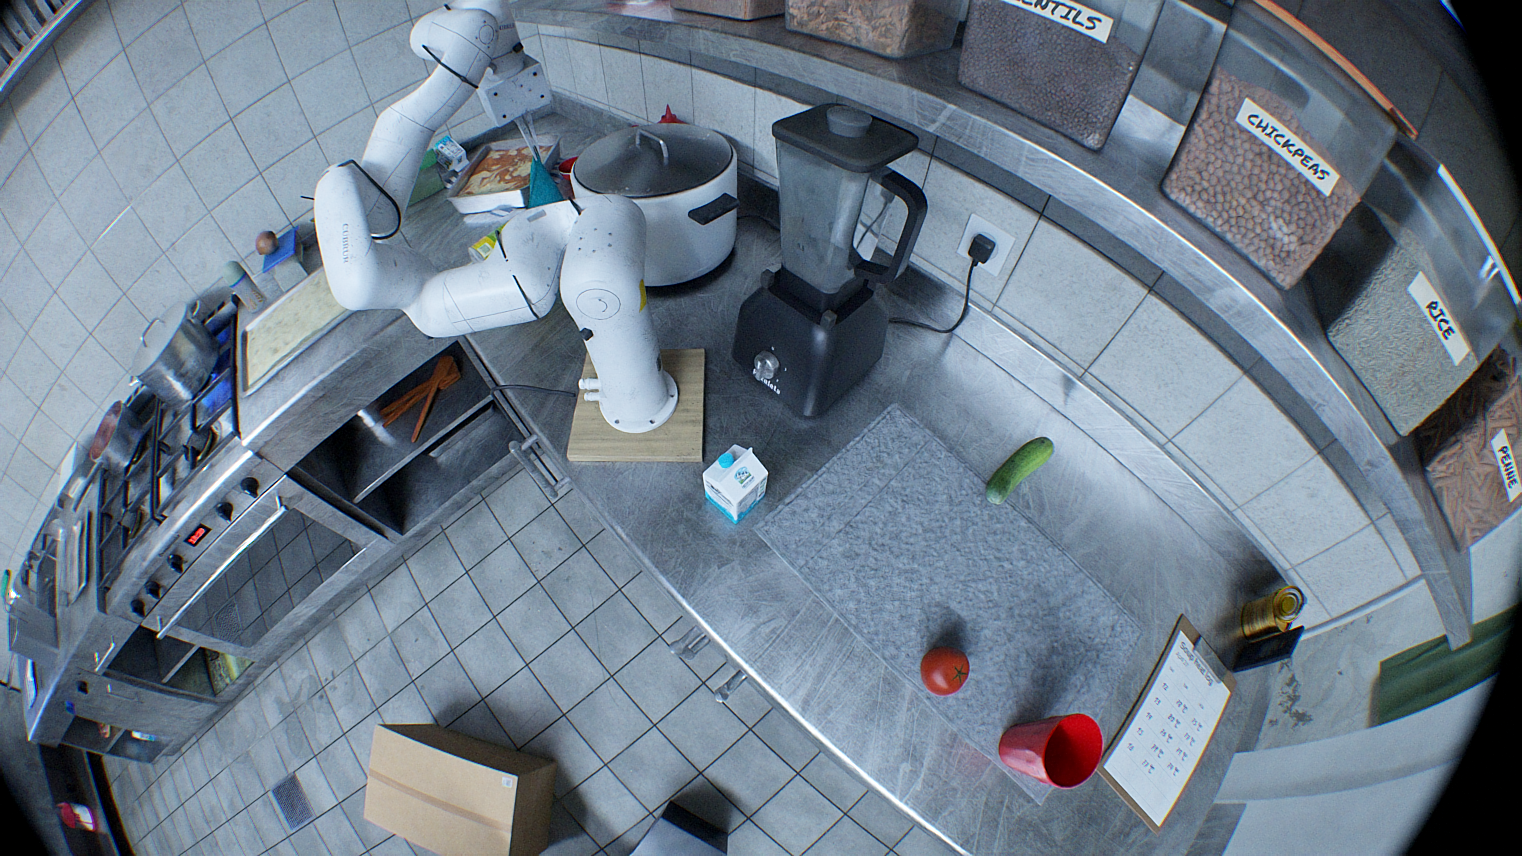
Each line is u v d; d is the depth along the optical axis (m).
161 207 0.648
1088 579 0.567
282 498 0.871
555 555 1.497
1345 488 0.306
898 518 0.644
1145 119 0.376
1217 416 0.494
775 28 0.471
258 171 0.861
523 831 0.832
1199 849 0.573
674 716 1.211
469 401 1.312
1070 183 0.303
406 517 1.377
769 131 0.897
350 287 0.434
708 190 0.761
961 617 0.558
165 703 0.652
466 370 1.379
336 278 0.432
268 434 0.763
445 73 0.445
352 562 1.170
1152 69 0.338
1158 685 0.453
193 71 0.527
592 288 0.479
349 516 1.087
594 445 0.704
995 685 0.500
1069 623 0.534
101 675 0.406
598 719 1.198
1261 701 0.908
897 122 0.679
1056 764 0.384
